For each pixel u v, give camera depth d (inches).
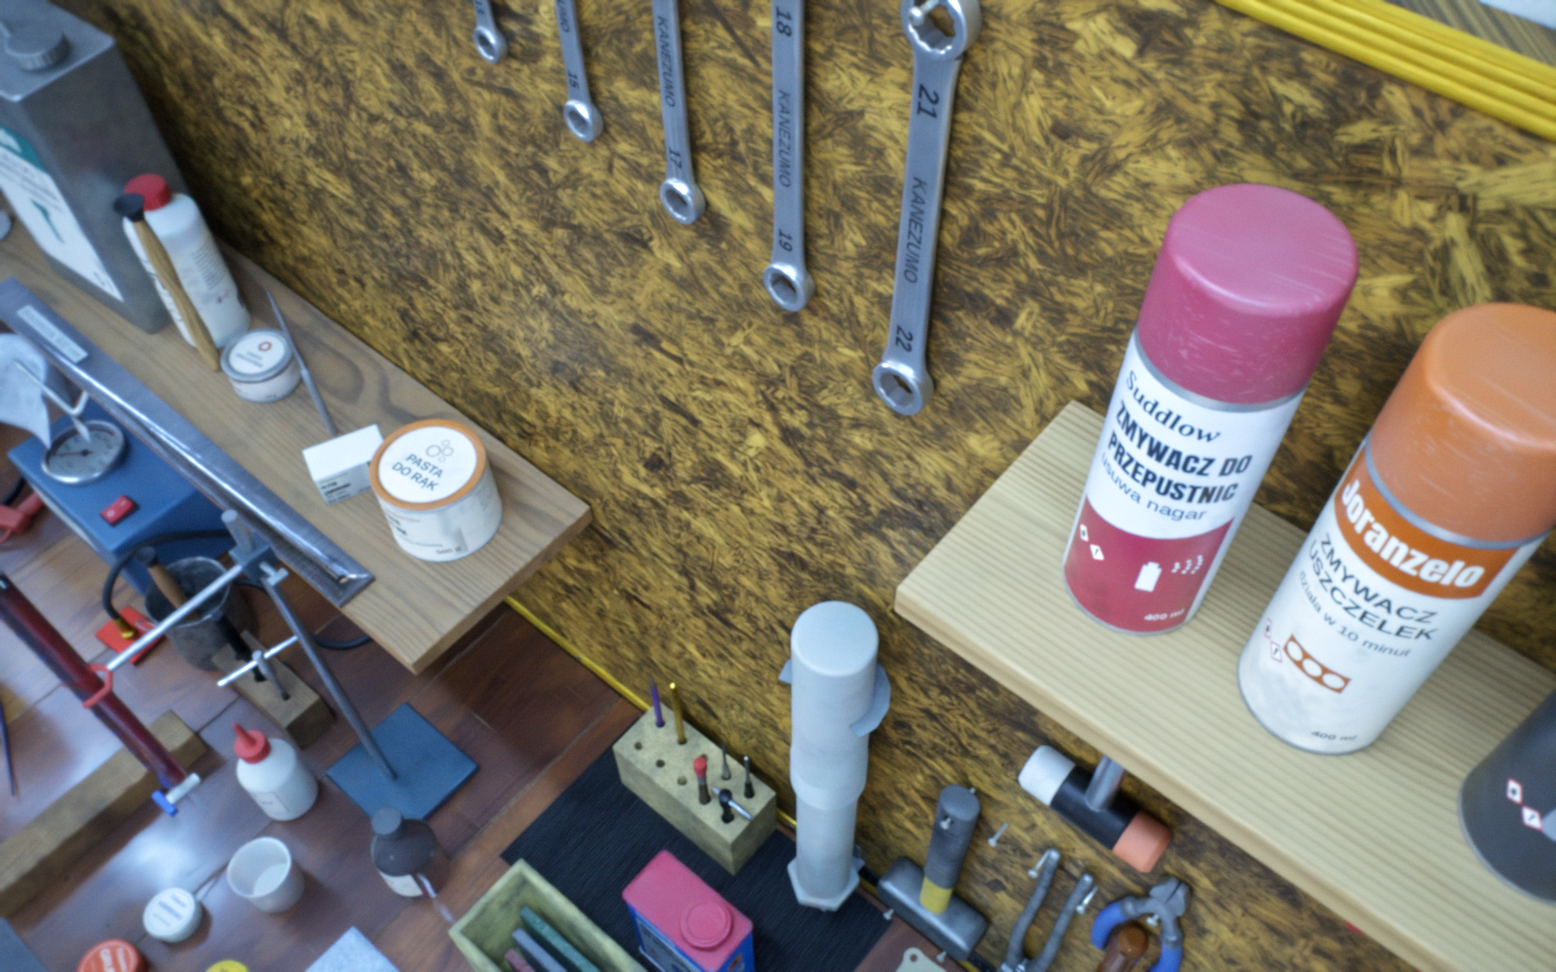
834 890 50.66
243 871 53.69
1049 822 38.88
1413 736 21.26
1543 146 16.45
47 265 54.57
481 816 56.65
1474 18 16.38
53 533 65.68
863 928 53.52
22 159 46.40
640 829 56.13
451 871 55.19
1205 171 20.10
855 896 54.31
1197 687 21.81
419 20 32.90
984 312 25.74
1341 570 17.92
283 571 42.25
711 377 34.90
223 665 58.35
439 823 56.46
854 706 37.42
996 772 39.07
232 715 59.59
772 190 27.74
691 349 34.63
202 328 49.00
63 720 59.47
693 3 25.51
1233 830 20.72
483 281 40.67
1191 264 16.35
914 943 53.30
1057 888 41.64
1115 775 32.29
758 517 38.57
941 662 36.79
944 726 39.40
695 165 29.03
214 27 41.70
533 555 45.76
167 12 43.47
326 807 56.92
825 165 26.05
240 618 59.97
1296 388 17.40
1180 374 17.37
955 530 23.74
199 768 58.04
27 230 52.41
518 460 48.28
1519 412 14.87
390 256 44.41
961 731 38.84
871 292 27.76
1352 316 20.03
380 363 51.20
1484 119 16.72
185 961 53.02
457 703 59.90
